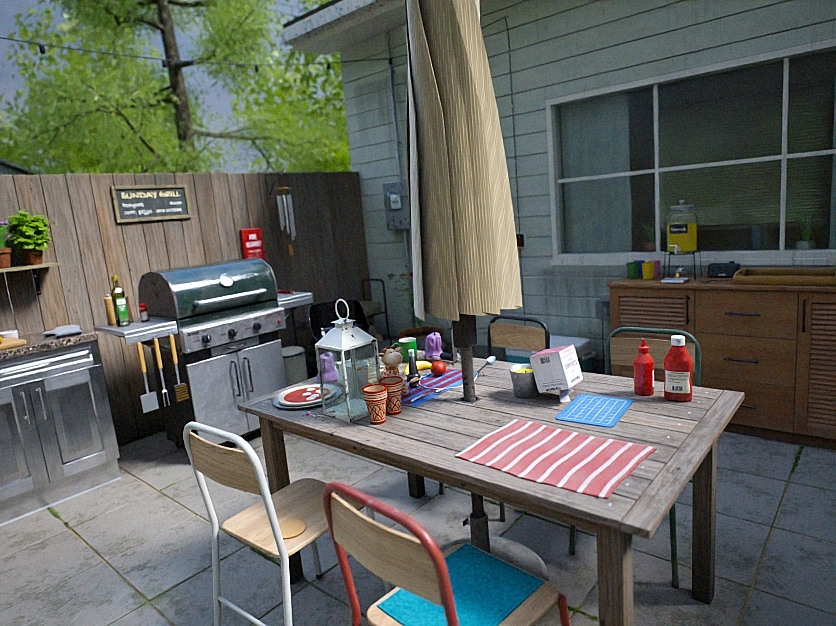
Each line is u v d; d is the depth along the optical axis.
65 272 3.426
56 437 2.903
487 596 1.332
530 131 4.021
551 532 2.336
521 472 1.350
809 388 2.809
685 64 3.281
